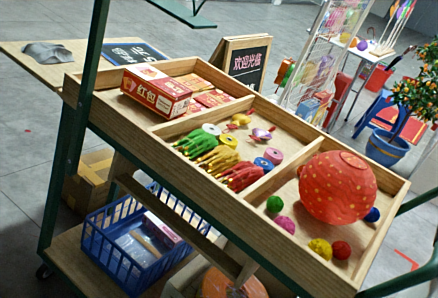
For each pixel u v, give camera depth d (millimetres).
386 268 2221
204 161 1071
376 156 3199
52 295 1441
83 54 1372
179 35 4461
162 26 4516
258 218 849
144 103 1185
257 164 1106
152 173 1004
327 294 803
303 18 8150
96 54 973
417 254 2439
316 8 9947
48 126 2248
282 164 1090
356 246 987
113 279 1388
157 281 1453
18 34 3079
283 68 2472
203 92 1456
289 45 5846
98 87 1196
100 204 1789
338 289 786
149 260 1515
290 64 2449
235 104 1344
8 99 2336
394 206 1084
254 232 865
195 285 1490
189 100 1219
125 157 1045
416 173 3079
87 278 1372
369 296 813
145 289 1389
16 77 2563
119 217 1574
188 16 855
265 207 991
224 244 1587
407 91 2947
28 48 1234
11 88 2441
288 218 896
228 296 1440
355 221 987
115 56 1437
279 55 5205
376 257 2272
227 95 1476
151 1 856
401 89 3118
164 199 1837
